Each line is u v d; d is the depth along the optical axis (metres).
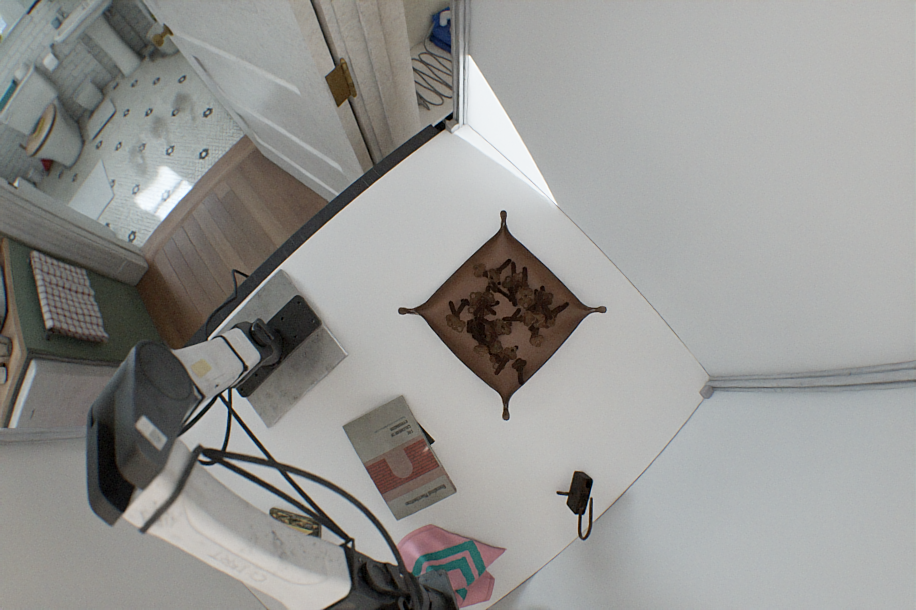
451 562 0.517
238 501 0.228
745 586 0.219
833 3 0.106
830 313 0.282
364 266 0.635
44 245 0.878
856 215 0.198
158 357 0.229
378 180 0.667
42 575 0.154
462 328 0.612
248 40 0.586
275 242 1.573
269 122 1.054
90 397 0.934
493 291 0.623
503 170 0.673
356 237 0.645
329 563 0.250
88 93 1.644
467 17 0.430
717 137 0.292
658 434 0.582
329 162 1.024
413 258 0.639
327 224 0.650
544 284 0.622
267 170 1.646
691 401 0.593
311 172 1.351
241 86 0.898
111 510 0.147
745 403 0.471
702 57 0.241
